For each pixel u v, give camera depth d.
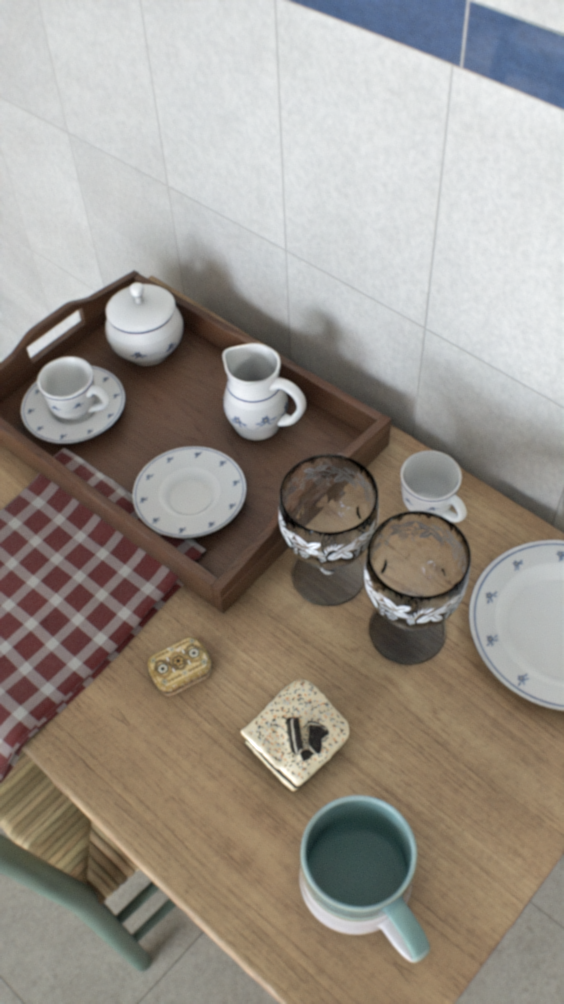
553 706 0.870
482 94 0.747
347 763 0.863
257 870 0.806
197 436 1.092
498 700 0.896
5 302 1.801
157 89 1.041
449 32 0.728
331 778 0.855
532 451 0.994
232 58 0.924
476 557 0.994
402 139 0.840
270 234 1.072
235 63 0.926
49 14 1.089
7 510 1.042
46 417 1.095
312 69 0.859
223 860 0.812
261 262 1.120
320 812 0.754
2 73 1.254
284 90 0.903
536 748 0.865
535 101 0.717
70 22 1.071
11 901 1.497
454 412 1.046
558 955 1.424
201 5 0.904
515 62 0.705
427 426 1.099
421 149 0.832
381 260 0.968
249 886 0.798
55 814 1.152
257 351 1.045
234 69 0.933
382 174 0.887
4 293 1.774
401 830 0.762
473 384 0.992
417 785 0.848
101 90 1.118
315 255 1.039
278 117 0.935
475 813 0.831
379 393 1.124
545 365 0.899
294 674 0.919
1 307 1.834
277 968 0.757
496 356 0.939
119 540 1.007
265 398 1.028
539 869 0.798
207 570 0.981
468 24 0.711
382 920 0.749
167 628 0.953
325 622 0.952
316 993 0.744
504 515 1.025
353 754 0.868
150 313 1.104
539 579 0.966
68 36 1.092
